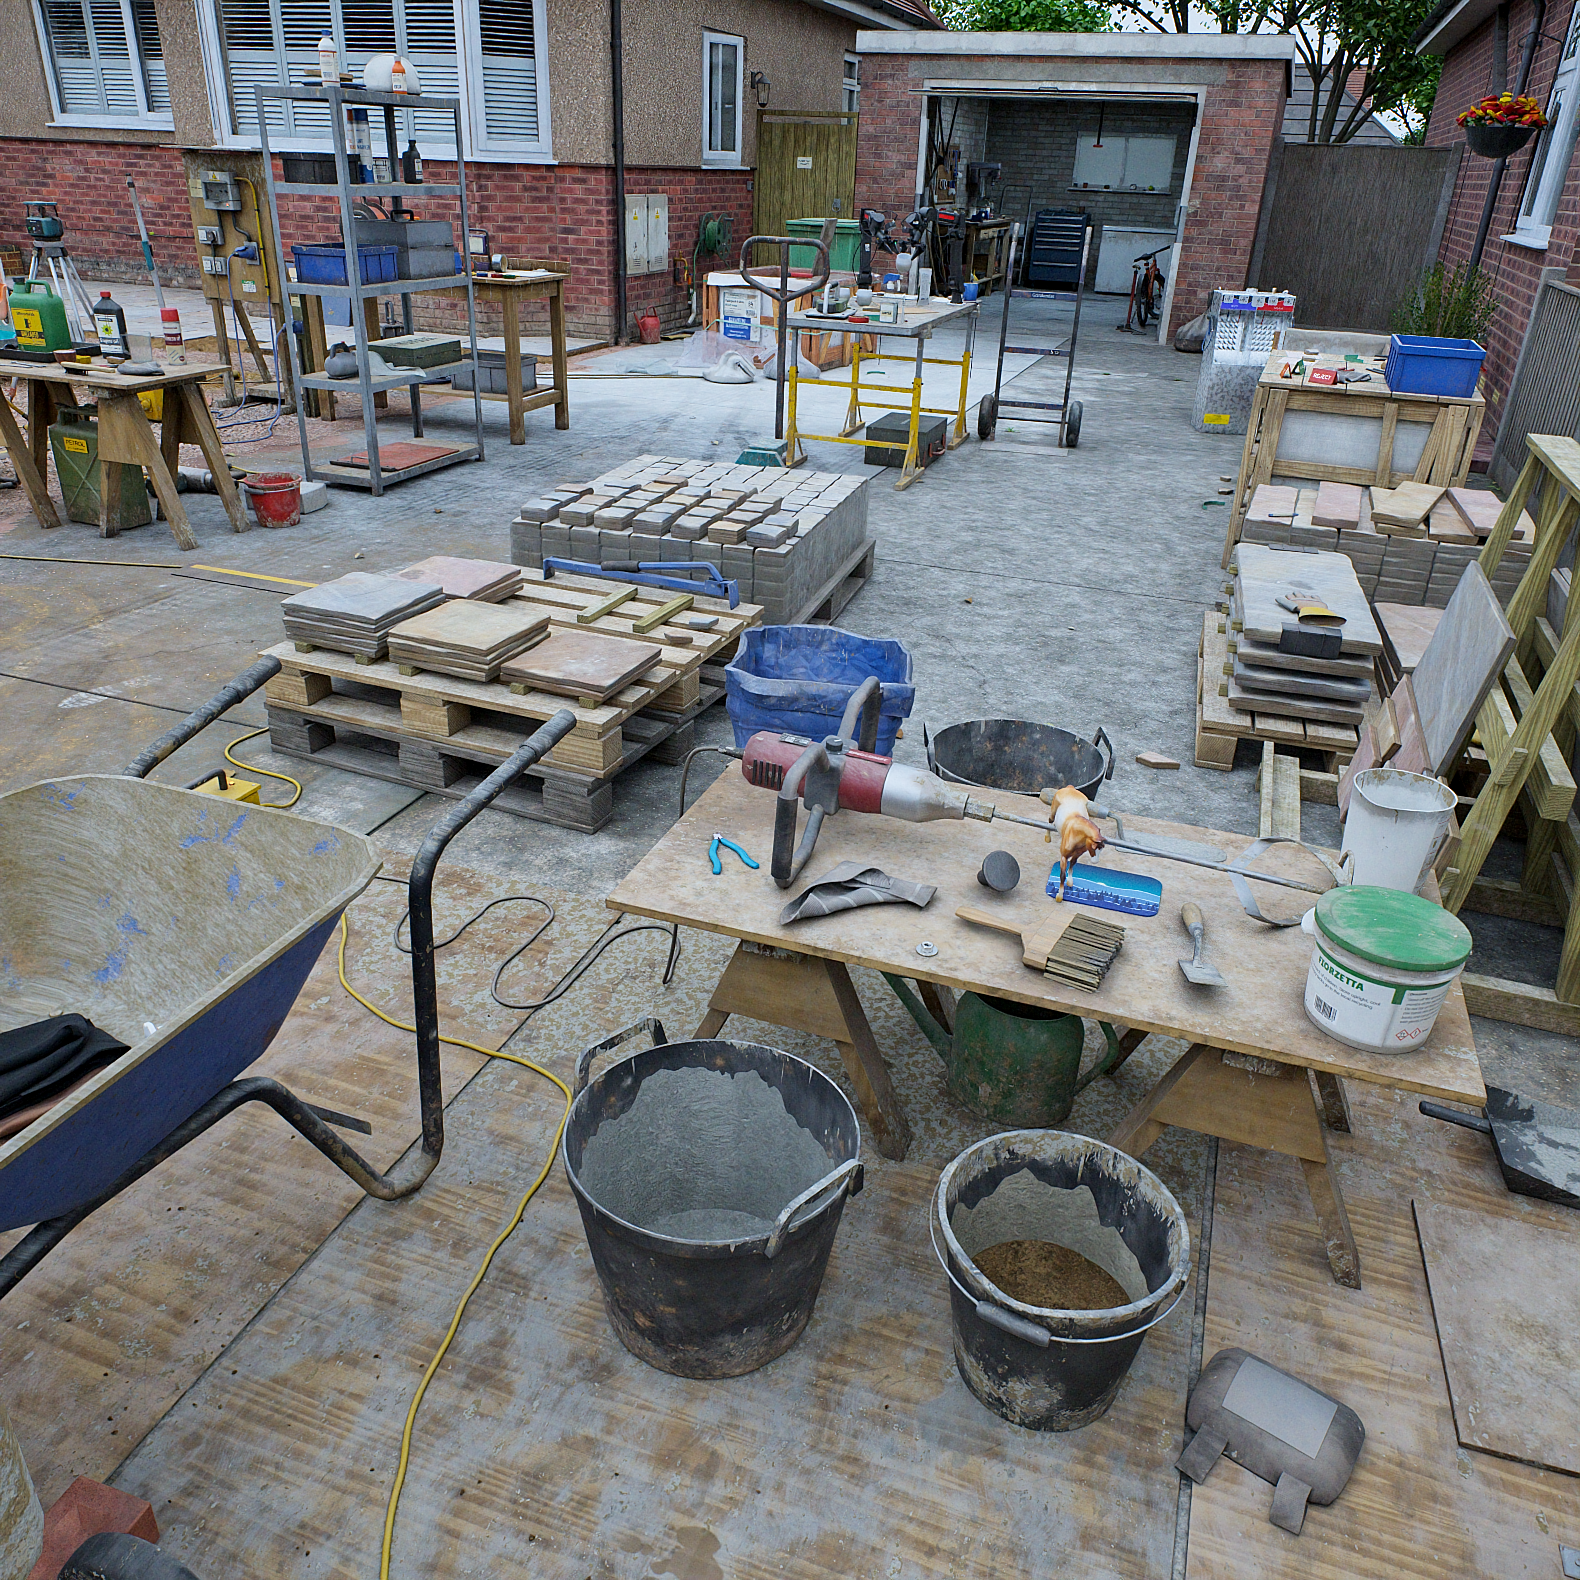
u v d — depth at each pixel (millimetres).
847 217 12610
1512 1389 1695
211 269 7219
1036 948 1765
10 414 5042
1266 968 1802
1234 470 7056
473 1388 1651
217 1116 1623
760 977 1978
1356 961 1595
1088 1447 1608
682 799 2201
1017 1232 1786
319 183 5317
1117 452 7387
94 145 12558
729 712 2871
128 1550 1248
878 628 4428
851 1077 2015
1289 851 2119
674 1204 1913
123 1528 1403
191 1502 1499
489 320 10388
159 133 12233
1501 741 2336
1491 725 2429
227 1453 1556
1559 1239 1941
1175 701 3917
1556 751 2374
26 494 5110
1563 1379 1712
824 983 1939
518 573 3649
